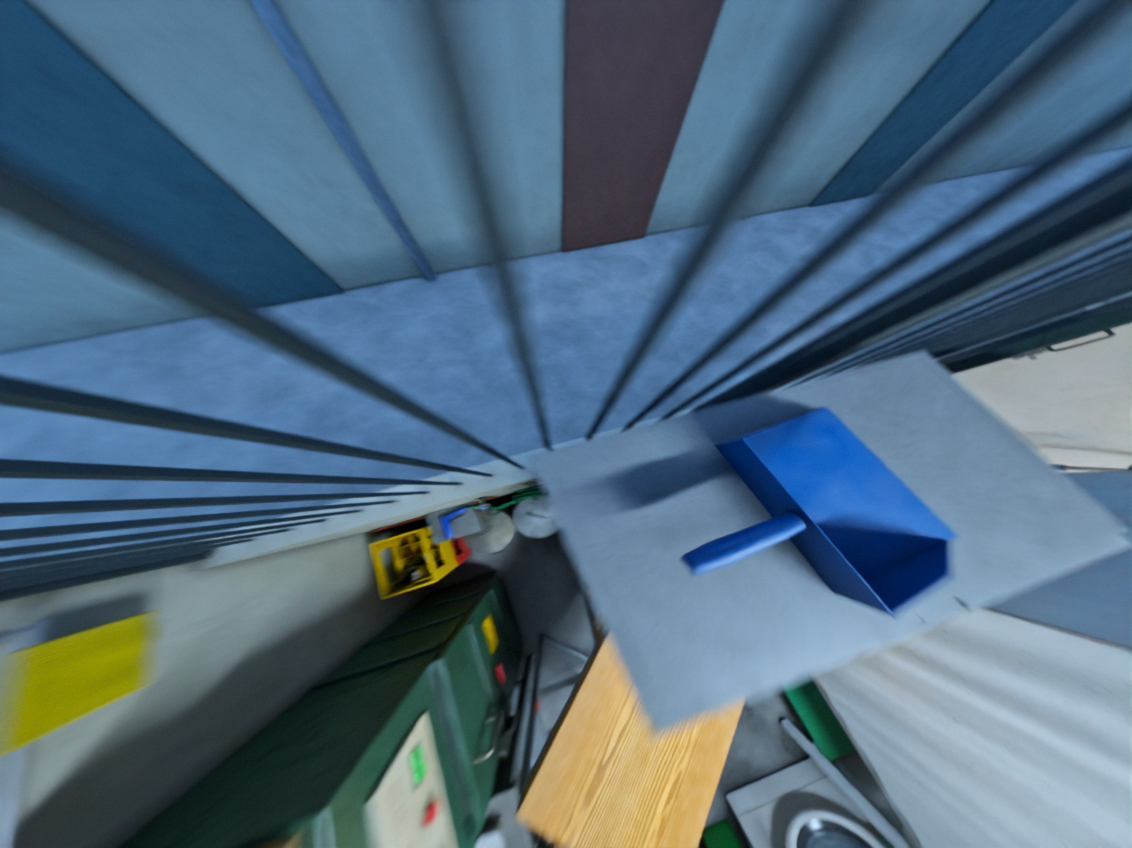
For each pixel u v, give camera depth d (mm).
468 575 1832
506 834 867
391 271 2679
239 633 834
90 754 545
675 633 255
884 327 355
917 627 263
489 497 1316
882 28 1916
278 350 124
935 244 198
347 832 499
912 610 264
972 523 294
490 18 1444
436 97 63
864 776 1417
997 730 542
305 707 825
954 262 256
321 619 1082
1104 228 215
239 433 187
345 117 1639
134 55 1278
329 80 1494
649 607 262
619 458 315
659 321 196
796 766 1492
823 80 81
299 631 991
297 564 1086
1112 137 138
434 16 53
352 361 2438
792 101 84
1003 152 3362
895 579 258
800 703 1433
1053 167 150
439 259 2695
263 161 1722
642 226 2932
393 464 2104
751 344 2563
